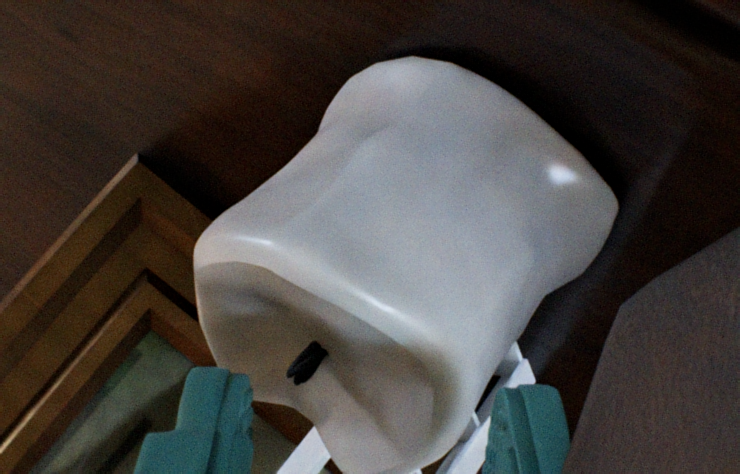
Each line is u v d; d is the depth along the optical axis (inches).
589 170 9.73
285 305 8.94
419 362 8.64
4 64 14.61
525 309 9.78
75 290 13.26
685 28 8.68
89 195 15.62
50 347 13.06
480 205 9.22
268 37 11.30
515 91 9.93
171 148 13.64
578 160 9.70
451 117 9.56
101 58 13.22
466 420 9.01
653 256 10.29
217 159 13.24
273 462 13.31
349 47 10.74
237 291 9.06
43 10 13.25
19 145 15.86
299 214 8.66
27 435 12.64
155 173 13.70
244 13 11.26
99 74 13.47
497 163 9.45
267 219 8.71
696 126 9.03
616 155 9.74
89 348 13.04
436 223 8.91
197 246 9.17
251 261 8.55
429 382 8.75
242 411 7.32
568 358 12.00
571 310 11.46
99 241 13.36
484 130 9.53
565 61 9.38
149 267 13.57
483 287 8.99
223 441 6.76
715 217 9.55
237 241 8.66
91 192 15.53
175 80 12.67
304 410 10.41
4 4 13.65
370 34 10.47
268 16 11.09
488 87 9.68
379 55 10.59
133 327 13.25
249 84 11.97
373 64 10.72
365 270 8.38
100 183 15.22
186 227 13.58
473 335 8.80
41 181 16.19
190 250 13.61
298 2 10.72
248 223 8.75
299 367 9.29
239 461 6.62
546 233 9.70
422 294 8.56
